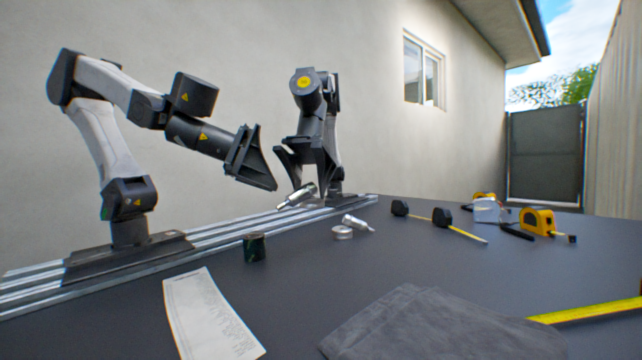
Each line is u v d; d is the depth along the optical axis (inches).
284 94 44.38
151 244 20.04
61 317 13.68
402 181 75.83
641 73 26.77
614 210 44.54
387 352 9.35
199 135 15.75
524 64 184.51
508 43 144.53
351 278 16.25
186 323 12.58
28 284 15.88
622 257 17.15
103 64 18.70
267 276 17.13
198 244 21.05
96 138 18.88
